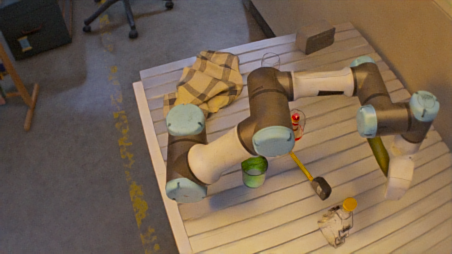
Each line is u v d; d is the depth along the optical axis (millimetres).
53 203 1768
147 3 2832
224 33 2571
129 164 1927
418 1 1044
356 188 947
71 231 1675
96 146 1997
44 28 2350
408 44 1169
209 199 937
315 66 1233
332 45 1296
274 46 1301
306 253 846
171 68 1228
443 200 906
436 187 933
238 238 870
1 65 1871
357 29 1459
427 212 888
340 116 1097
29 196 1786
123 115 2132
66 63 2426
